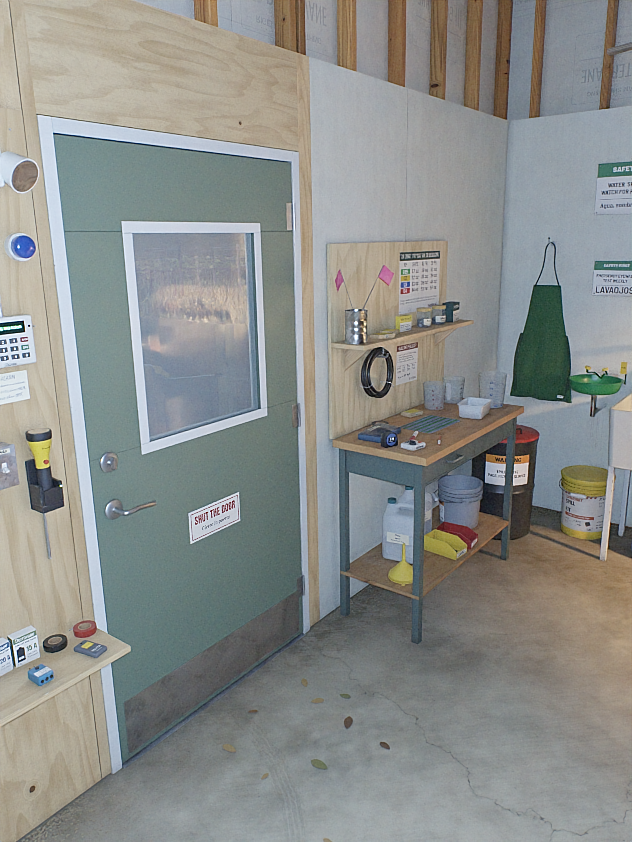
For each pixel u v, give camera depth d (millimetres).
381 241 3183
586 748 2402
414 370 3571
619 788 2226
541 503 4515
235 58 2306
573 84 3936
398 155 3195
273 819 2129
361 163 2969
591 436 4219
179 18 2102
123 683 2304
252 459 2672
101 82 1922
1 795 1990
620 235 3874
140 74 2019
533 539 4067
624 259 3888
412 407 3654
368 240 3096
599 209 3909
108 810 2174
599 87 3857
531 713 2583
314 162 2715
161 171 2130
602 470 4140
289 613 3016
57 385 1946
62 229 1887
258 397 2668
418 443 2903
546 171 4045
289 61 2518
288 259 2674
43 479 1879
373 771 2315
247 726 2540
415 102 3247
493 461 3935
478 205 3944
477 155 3844
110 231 2016
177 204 2199
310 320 2839
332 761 2362
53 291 1895
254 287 2557
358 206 2997
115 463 2103
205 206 2295
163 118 2107
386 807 2167
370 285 3126
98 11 1884
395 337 3077
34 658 1893
